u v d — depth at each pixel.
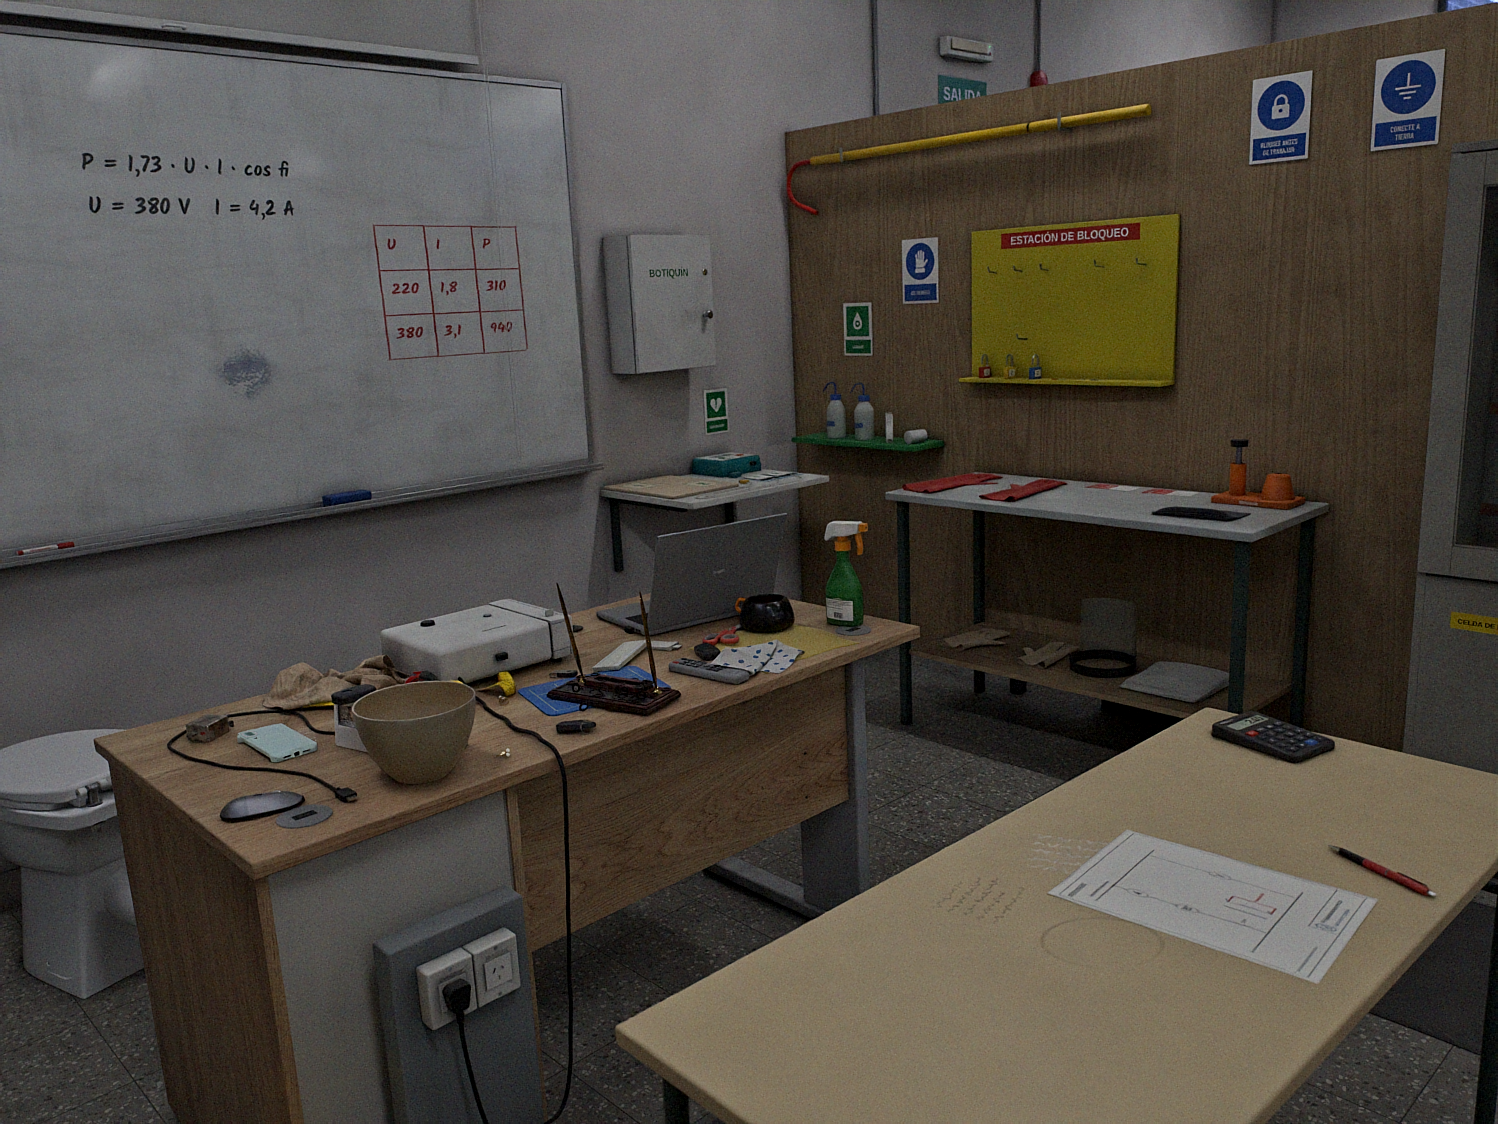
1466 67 2.903
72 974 2.612
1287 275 3.298
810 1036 1.127
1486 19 2.855
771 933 2.729
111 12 2.874
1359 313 3.182
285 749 1.897
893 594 4.575
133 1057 2.379
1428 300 3.057
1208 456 3.560
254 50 3.137
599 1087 2.222
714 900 2.891
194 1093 2.021
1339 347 3.235
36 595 2.966
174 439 3.125
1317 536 3.372
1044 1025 1.127
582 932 2.772
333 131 3.313
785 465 4.777
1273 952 1.229
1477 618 2.747
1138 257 3.589
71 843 2.531
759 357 4.599
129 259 2.996
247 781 1.812
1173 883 1.378
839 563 2.477
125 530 3.071
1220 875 1.391
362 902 1.702
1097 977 1.200
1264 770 1.679
